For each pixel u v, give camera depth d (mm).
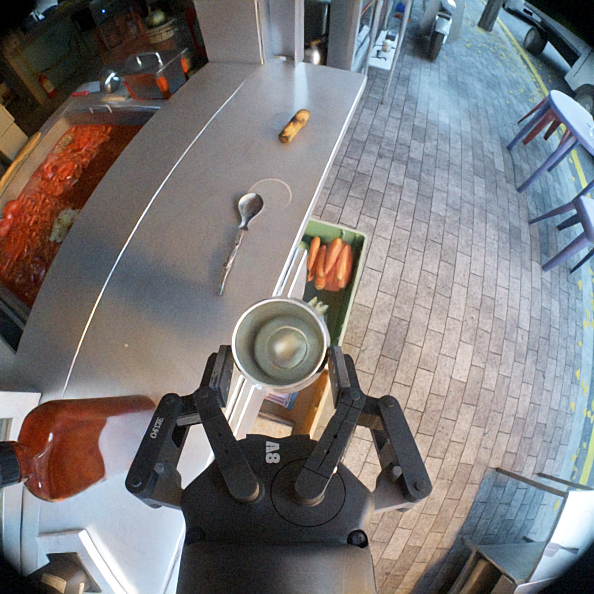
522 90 1985
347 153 1550
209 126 430
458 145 1596
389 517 967
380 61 1455
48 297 341
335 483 97
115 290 341
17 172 544
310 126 421
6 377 308
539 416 1053
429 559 867
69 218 506
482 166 1541
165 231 365
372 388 1157
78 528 234
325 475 93
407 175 1498
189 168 399
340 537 76
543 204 1458
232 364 178
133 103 581
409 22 2416
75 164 583
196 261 350
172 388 302
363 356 1201
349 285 1176
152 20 1370
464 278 1298
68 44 1967
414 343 1210
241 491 86
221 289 325
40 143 583
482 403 1106
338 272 1063
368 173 1500
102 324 327
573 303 1232
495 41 2503
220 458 100
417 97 1765
